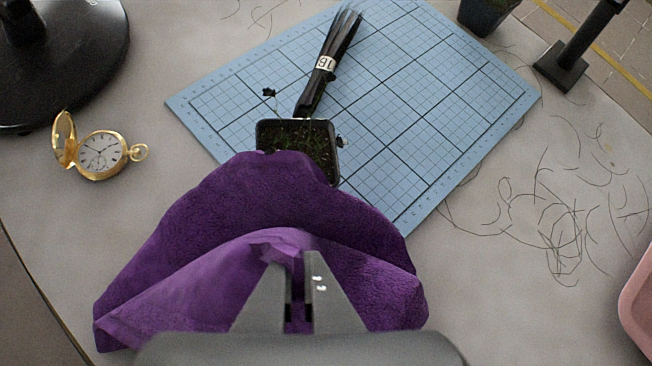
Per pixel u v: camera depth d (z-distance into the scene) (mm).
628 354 330
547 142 427
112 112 355
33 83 323
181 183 336
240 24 428
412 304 277
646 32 1934
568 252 369
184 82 383
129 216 315
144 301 221
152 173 335
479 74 450
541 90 462
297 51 419
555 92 465
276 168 269
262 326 116
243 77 393
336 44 418
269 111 380
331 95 400
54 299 273
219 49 408
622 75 1700
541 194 394
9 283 898
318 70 397
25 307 882
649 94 1681
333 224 296
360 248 310
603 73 1674
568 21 1802
